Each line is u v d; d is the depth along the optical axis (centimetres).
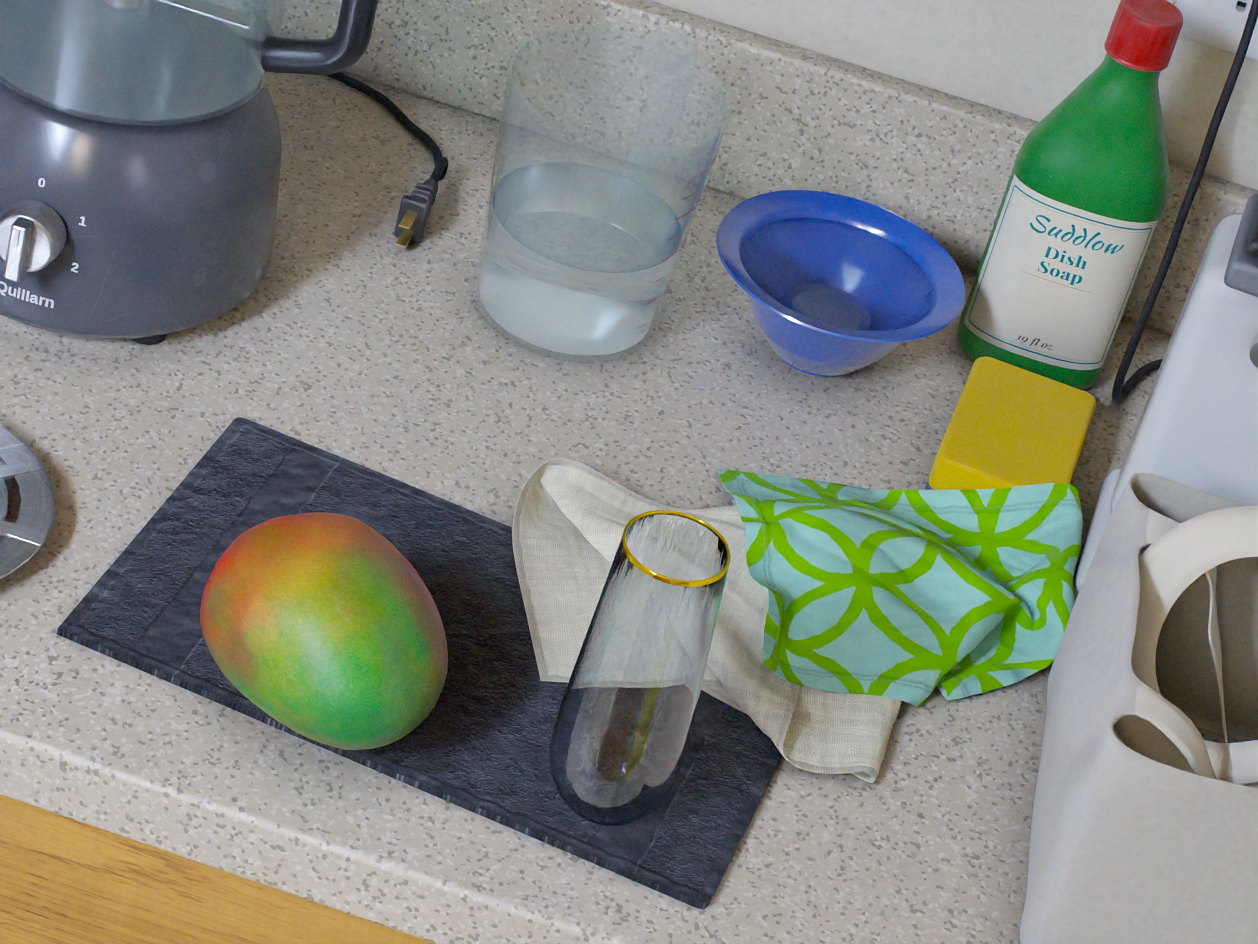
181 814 140.6
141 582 150.0
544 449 165.4
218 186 161.7
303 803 141.1
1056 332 176.8
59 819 147.6
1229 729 158.1
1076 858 138.2
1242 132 180.6
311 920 147.0
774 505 161.7
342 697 138.4
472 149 187.3
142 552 151.8
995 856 147.4
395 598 140.5
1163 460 160.5
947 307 173.1
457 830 141.7
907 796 149.5
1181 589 145.8
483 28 187.1
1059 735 142.2
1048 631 159.9
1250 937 138.9
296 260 174.5
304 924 147.2
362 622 139.2
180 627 148.1
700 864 142.5
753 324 178.6
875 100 183.1
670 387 172.1
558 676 150.5
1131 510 149.3
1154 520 148.3
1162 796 135.1
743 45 183.4
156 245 160.9
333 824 140.4
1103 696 139.8
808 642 155.3
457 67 188.9
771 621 154.3
